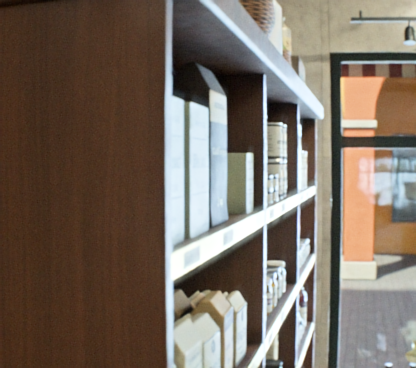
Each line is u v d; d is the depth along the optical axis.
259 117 1.439
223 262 1.468
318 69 3.582
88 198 0.742
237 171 1.353
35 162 0.757
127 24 0.726
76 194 0.746
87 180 0.742
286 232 2.185
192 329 0.977
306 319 2.917
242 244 1.456
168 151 0.728
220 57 1.202
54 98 0.749
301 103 2.145
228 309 1.193
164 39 0.716
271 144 1.885
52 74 0.749
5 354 0.776
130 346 0.736
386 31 3.488
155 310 0.728
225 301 1.217
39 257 0.760
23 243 0.764
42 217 0.757
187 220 0.913
